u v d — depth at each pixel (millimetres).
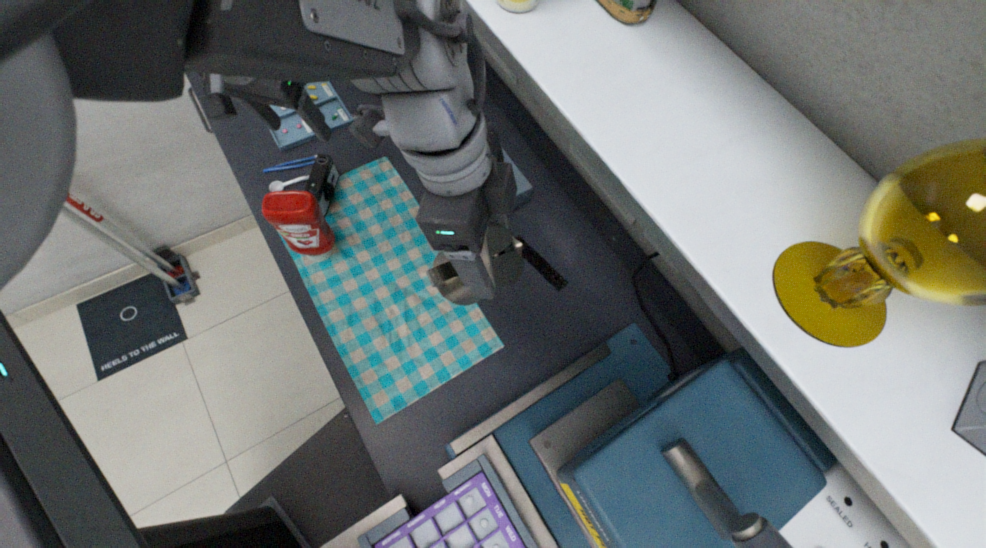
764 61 470
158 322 1623
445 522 615
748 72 479
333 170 859
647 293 846
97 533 268
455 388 741
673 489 425
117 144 1263
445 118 279
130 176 1361
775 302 362
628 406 637
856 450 317
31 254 84
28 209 80
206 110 465
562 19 488
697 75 469
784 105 462
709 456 441
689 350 808
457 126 288
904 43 365
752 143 435
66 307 1621
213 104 463
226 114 470
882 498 315
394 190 894
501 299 817
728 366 483
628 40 483
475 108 297
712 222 390
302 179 872
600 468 427
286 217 670
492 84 993
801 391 335
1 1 60
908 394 338
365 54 178
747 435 454
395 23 200
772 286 368
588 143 419
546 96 442
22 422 283
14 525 235
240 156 896
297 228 703
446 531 613
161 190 1458
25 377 317
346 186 888
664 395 511
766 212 400
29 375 322
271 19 129
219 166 1506
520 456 678
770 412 467
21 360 327
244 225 1781
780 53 452
